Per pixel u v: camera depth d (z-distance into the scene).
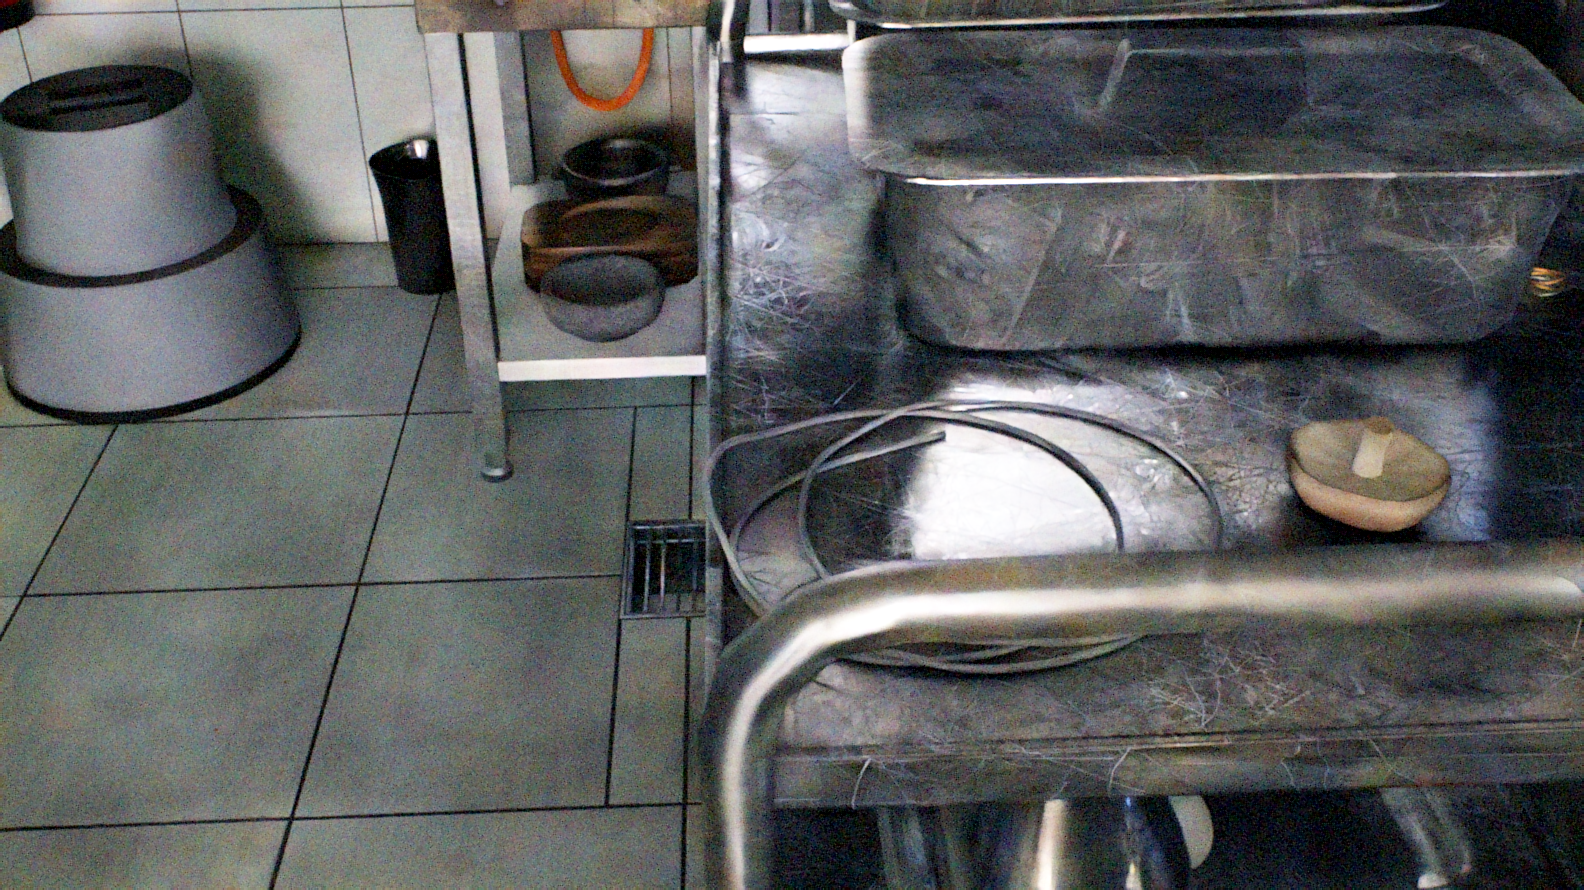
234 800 1.823
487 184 2.903
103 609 2.101
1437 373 0.782
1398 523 0.660
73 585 2.142
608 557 2.179
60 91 2.452
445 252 2.753
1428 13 2.011
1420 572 0.523
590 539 2.212
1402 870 0.931
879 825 0.973
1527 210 0.746
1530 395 0.765
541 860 1.746
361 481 2.331
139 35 2.746
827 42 1.134
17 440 2.428
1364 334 0.788
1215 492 0.704
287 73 2.789
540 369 2.242
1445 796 0.939
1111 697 0.599
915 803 0.568
